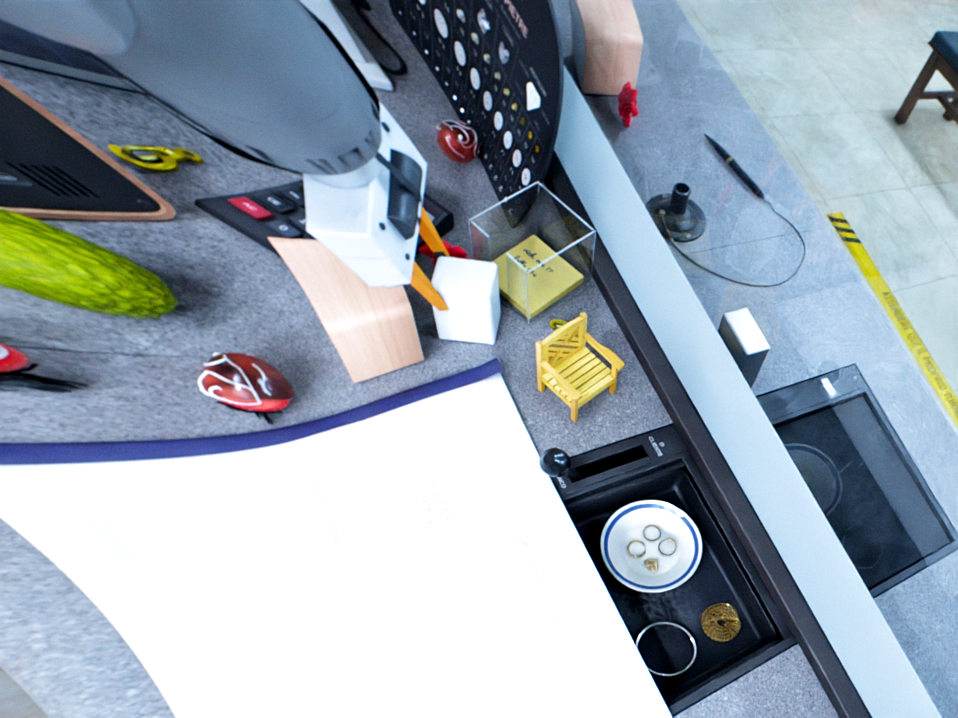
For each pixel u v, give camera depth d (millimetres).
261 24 373
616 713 615
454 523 613
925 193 2663
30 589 502
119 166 587
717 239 870
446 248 655
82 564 505
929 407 919
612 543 718
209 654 502
